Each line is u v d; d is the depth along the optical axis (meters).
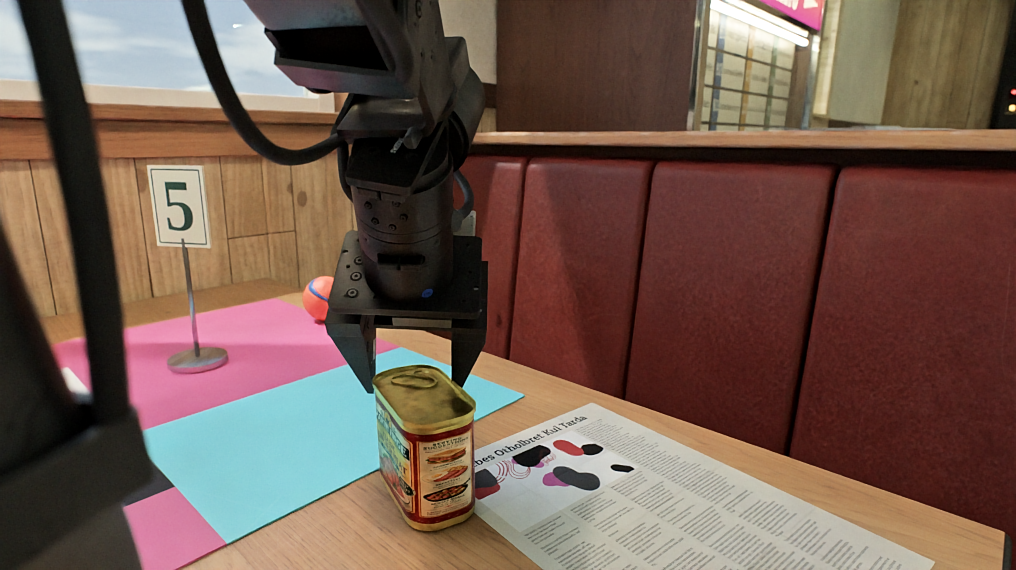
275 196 1.137
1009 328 0.699
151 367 0.688
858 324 0.807
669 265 0.992
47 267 0.886
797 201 0.850
